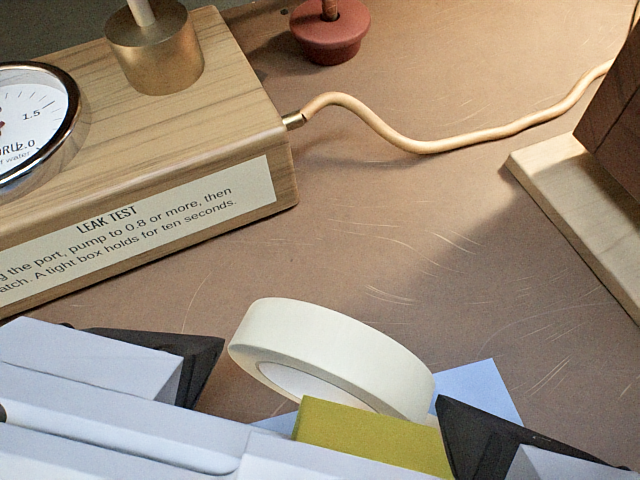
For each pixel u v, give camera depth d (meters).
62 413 0.082
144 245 0.247
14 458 0.072
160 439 0.082
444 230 0.266
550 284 0.243
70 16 0.399
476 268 0.252
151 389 0.096
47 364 0.096
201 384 0.153
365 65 0.351
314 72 0.351
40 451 0.074
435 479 0.075
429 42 0.360
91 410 0.084
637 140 0.219
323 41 0.328
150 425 0.084
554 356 0.223
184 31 0.224
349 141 0.309
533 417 0.209
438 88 0.331
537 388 0.216
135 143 0.223
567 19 0.363
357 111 0.275
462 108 0.319
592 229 0.246
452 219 0.270
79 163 0.219
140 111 0.236
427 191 0.282
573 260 0.250
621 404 0.209
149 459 0.083
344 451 0.076
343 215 0.277
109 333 0.126
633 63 0.207
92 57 0.264
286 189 0.260
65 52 0.268
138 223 0.232
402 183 0.287
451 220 0.270
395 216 0.274
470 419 0.144
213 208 0.246
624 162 0.231
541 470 0.104
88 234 0.223
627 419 0.206
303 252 0.265
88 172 0.215
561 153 0.275
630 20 0.357
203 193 0.234
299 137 0.315
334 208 0.280
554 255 0.252
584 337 0.227
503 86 0.327
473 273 0.250
